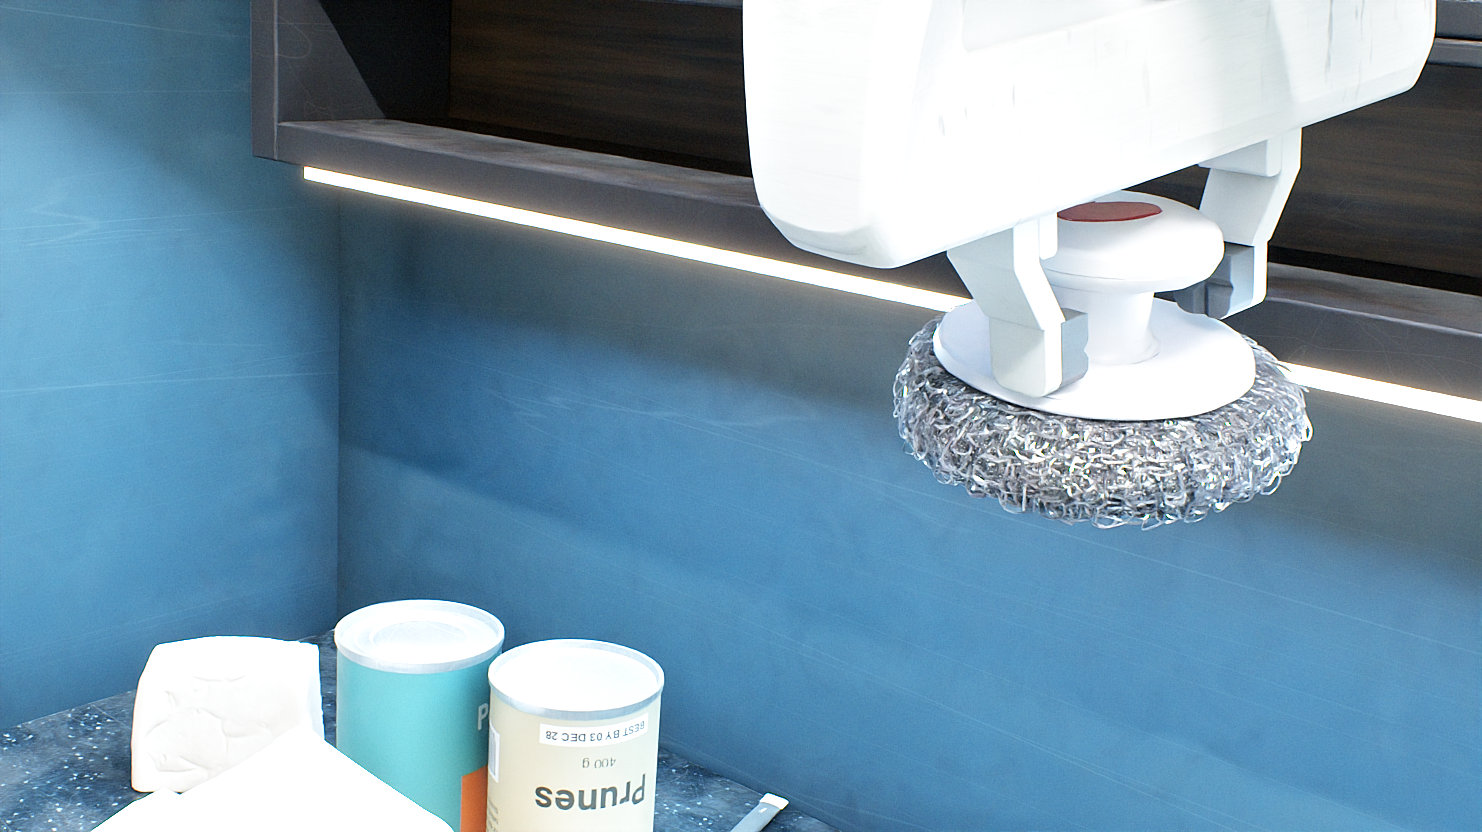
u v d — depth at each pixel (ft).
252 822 2.172
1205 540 2.237
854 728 2.683
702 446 2.806
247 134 3.152
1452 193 1.904
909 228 1.092
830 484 2.640
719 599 2.833
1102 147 1.192
